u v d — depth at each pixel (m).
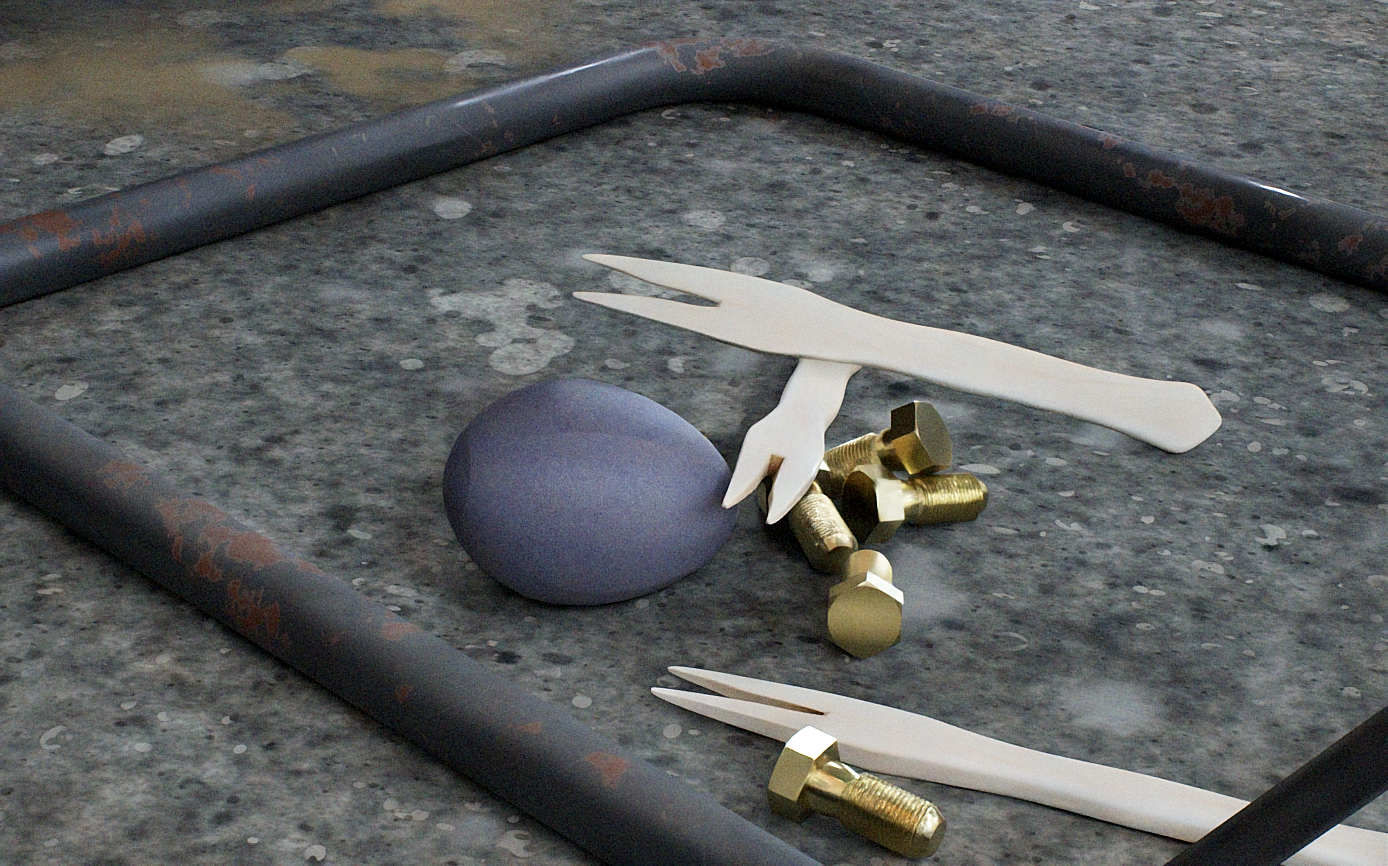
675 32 1.241
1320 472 0.897
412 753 0.717
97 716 0.722
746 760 0.725
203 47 1.181
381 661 0.716
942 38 1.260
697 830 0.655
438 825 0.690
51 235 0.937
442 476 0.853
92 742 0.712
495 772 0.690
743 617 0.790
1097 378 0.899
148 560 0.770
